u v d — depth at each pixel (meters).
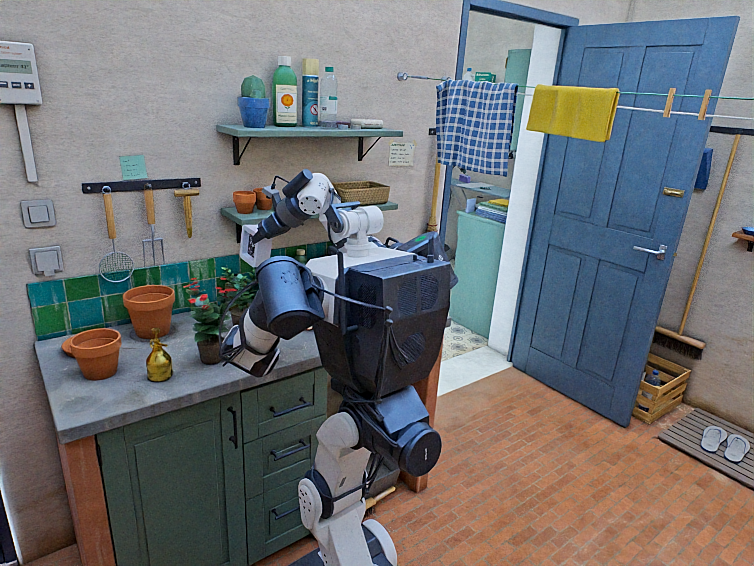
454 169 5.720
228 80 1.789
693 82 2.344
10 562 1.864
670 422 2.995
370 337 1.079
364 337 1.096
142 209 1.750
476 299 3.910
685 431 2.872
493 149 1.858
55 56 1.477
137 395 1.425
